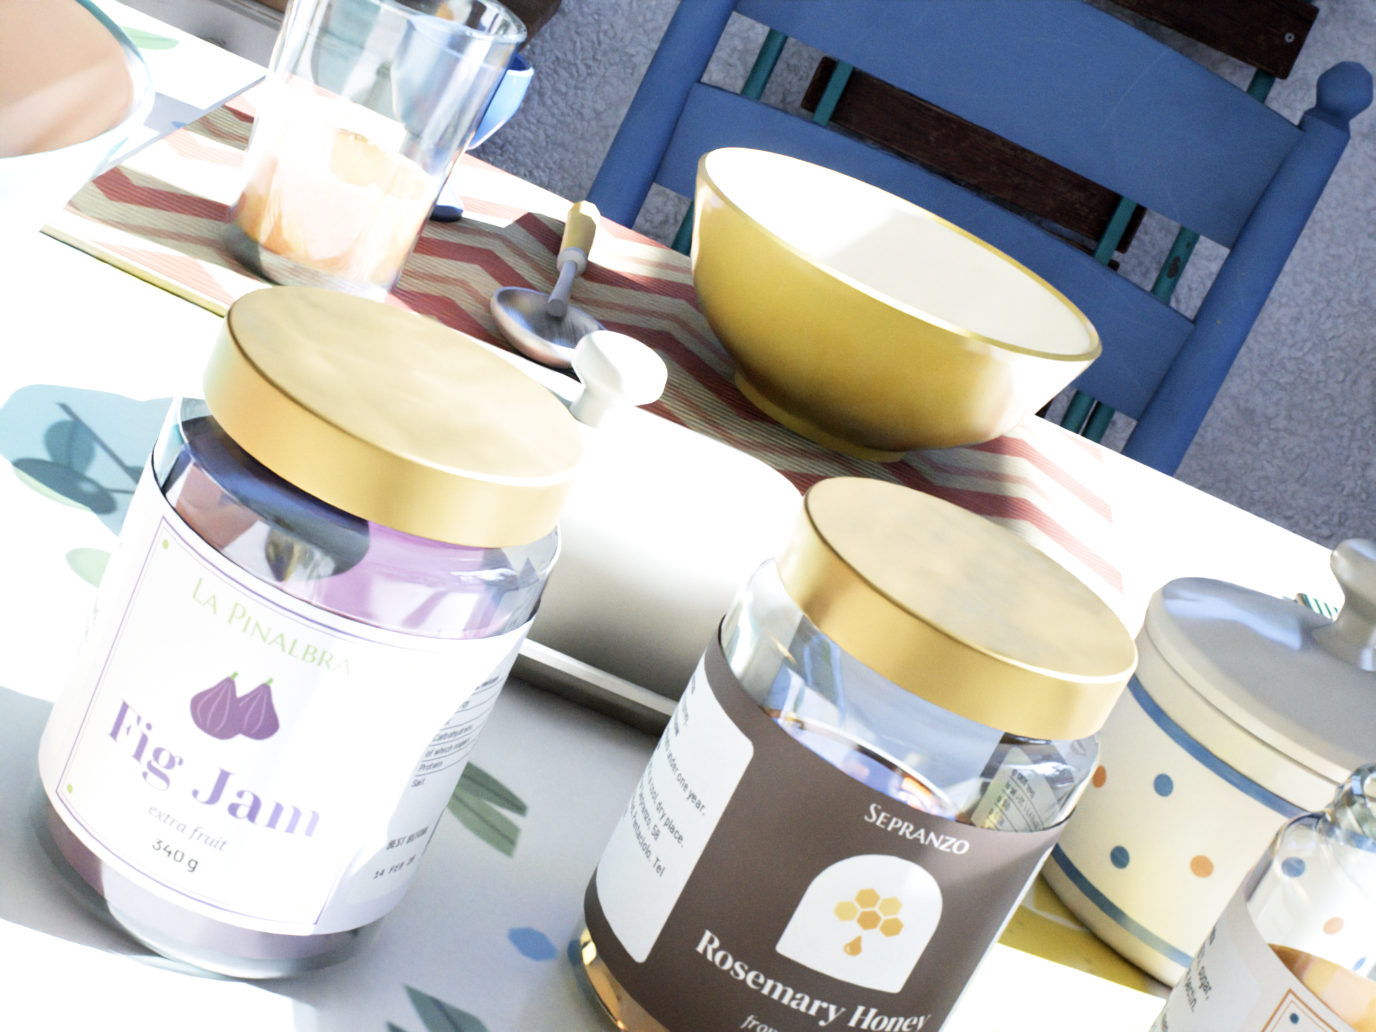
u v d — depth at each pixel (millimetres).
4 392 595
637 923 436
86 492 564
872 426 776
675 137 1344
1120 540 854
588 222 867
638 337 827
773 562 561
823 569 413
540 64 2155
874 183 1327
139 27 947
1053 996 530
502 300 778
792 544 425
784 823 414
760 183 856
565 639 563
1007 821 461
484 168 945
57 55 647
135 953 413
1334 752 526
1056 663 405
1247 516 951
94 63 635
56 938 408
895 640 402
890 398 761
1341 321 2108
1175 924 548
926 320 739
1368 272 2090
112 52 633
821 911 414
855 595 406
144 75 610
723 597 557
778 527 570
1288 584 890
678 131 1343
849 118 2038
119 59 627
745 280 769
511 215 900
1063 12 1290
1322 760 526
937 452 846
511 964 456
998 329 855
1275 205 1263
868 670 655
